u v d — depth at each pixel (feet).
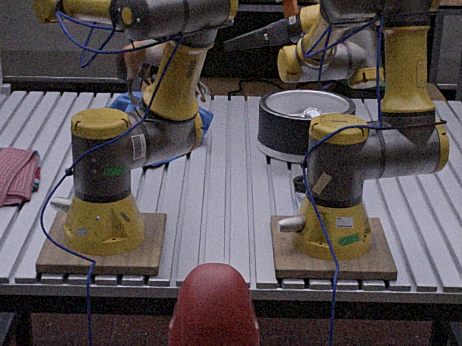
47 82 15.332
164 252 4.667
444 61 13.883
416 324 8.564
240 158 5.890
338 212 4.474
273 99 6.171
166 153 4.639
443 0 8.813
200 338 0.804
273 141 5.873
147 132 4.518
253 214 5.118
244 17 10.021
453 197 5.395
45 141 6.090
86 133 4.323
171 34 4.120
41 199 5.232
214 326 0.800
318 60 4.804
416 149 4.476
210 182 5.517
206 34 4.253
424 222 5.069
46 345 8.097
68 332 8.304
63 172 5.606
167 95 4.483
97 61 13.819
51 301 4.491
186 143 4.702
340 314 4.521
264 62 10.230
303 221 4.558
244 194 5.364
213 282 0.811
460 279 4.479
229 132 6.446
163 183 5.583
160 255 4.577
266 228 4.952
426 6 4.416
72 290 4.428
